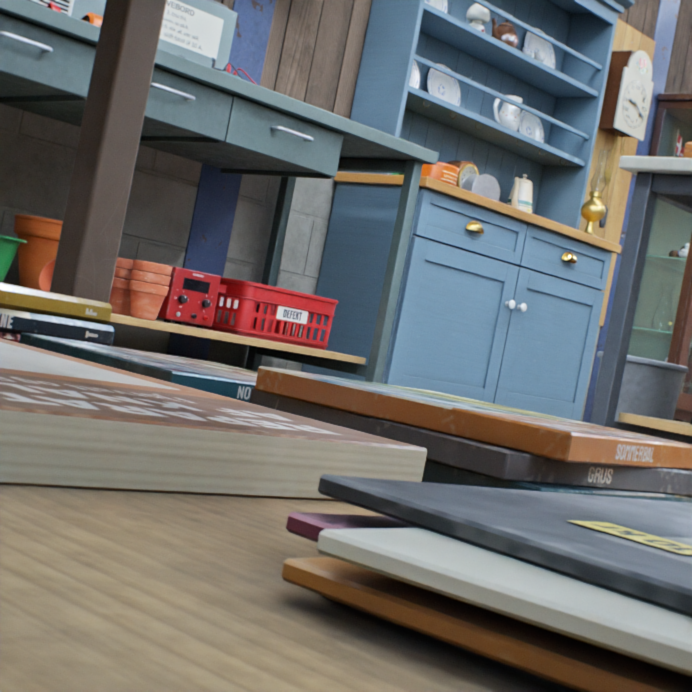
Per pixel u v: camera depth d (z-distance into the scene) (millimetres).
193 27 3719
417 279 4255
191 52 3728
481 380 4610
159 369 516
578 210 5228
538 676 181
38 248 3309
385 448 357
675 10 6012
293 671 164
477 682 176
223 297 3986
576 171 5259
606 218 5616
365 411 448
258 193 4265
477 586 172
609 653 175
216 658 164
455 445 415
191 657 162
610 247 5049
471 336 4528
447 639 181
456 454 414
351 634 192
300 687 158
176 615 183
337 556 189
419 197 4226
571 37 5361
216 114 3253
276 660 168
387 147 3703
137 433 293
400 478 364
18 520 233
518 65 4946
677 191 2549
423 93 4439
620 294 2611
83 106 3165
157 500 289
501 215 4538
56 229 3285
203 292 3635
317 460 338
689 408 5909
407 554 183
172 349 4092
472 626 178
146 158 3909
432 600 191
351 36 4471
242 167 3836
